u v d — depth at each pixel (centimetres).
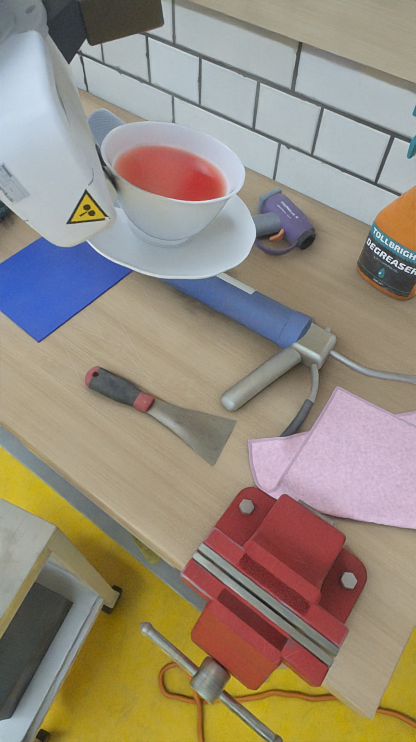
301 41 71.0
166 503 58.9
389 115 72.5
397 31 62.8
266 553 44.1
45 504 148.5
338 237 84.2
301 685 125.5
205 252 38.6
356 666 50.4
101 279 77.3
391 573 55.3
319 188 88.7
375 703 48.7
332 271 79.9
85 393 66.6
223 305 70.6
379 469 61.6
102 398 66.3
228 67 83.1
